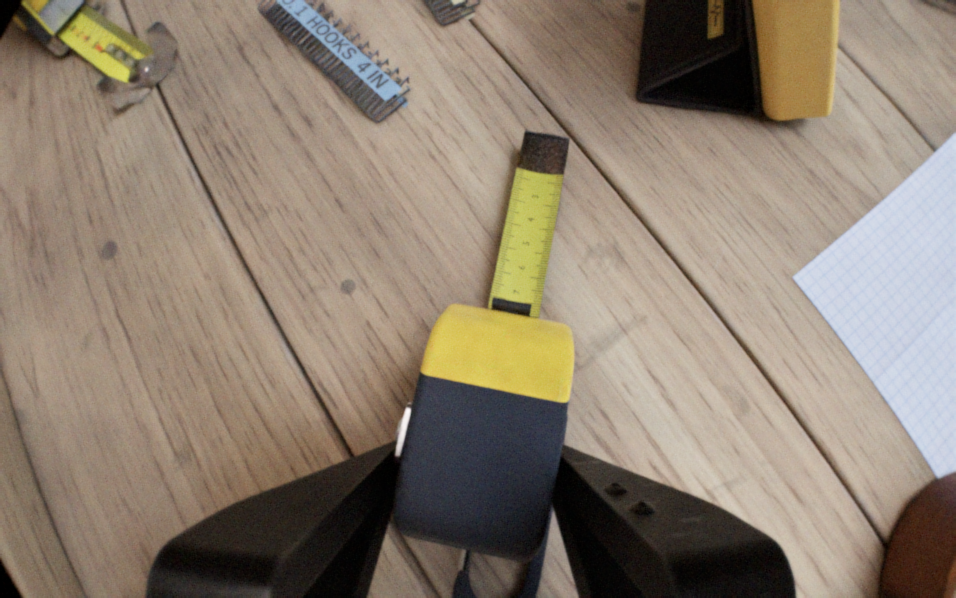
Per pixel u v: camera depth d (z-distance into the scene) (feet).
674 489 0.304
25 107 0.735
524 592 0.516
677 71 0.623
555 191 0.609
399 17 0.733
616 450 0.563
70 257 0.653
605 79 0.691
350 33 0.729
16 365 0.615
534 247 0.595
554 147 0.626
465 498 0.362
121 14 0.775
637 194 0.644
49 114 0.725
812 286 0.602
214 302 0.626
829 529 0.528
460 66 0.704
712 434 0.563
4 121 0.733
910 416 0.554
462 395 0.372
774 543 0.220
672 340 0.592
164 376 0.604
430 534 0.377
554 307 0.608
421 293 0.619
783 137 0.659
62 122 0.718
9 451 0.547
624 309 0.604
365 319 0.613
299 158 0.675
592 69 0.696
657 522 0.255
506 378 0.376
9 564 0.433
